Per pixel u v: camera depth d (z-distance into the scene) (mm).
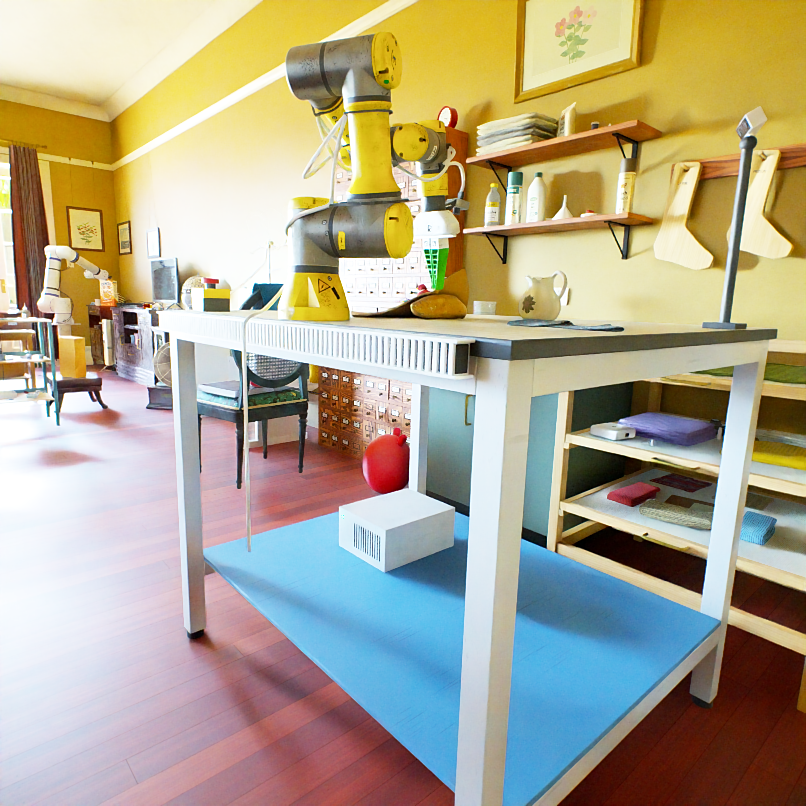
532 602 1312
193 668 1403
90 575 1850
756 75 1825
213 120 4830
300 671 1402
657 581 1542
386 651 1115
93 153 6943
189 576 1483
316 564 1472
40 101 6490
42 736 1176
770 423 1896
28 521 2271
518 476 644
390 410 2986
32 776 1078
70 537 2133
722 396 2000
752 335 1067
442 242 1145
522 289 2599
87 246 7044
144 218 6411
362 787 1073
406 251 924
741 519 1237
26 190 6469
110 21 4679
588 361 706
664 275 2110
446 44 2793
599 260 2299
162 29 4796
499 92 2584
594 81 2238
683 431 1591
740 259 1914
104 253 7196
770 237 1792
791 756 1174
